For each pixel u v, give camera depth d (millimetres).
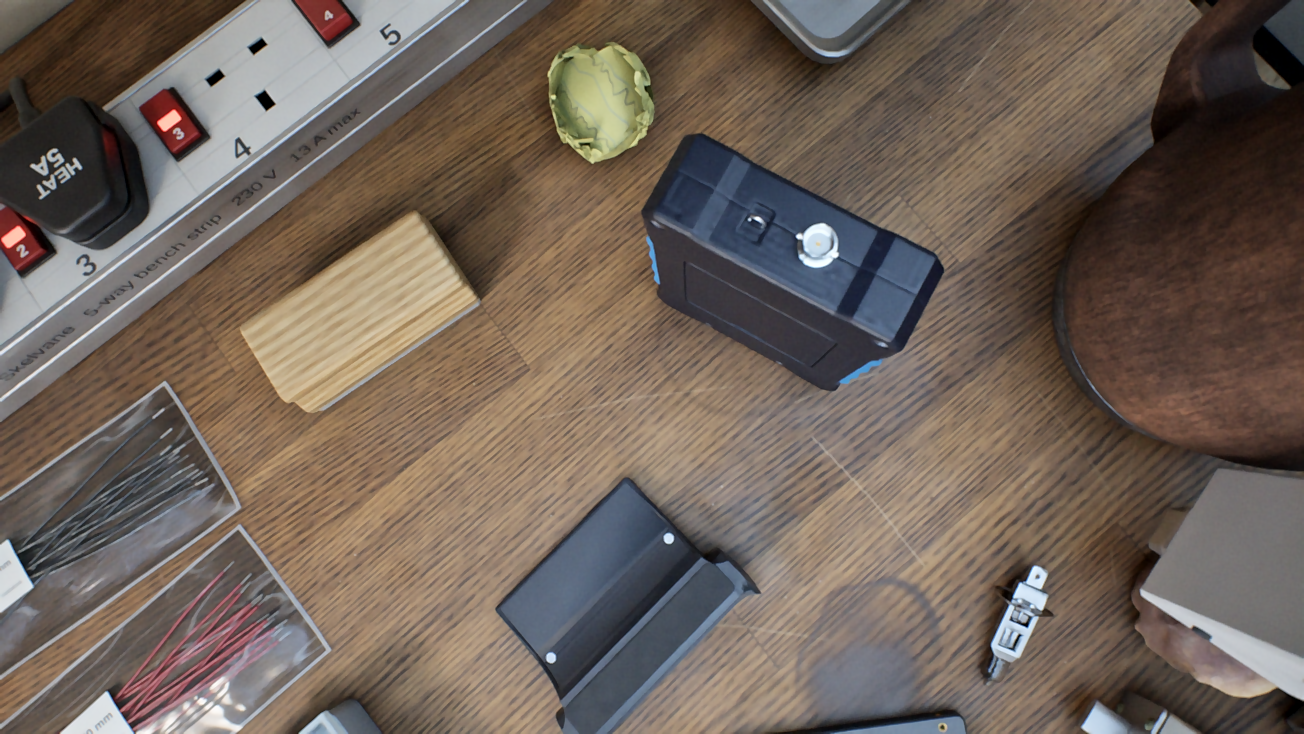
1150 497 357
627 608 347
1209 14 284
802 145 388
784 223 249
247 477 378
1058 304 354
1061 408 365
